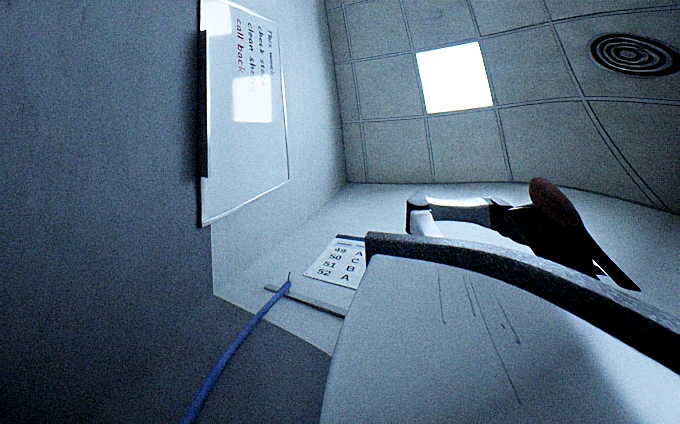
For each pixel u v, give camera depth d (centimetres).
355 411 17.1
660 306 81.7
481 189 159.7
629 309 24.0
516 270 27.5
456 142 191.6
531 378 19.3
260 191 134.8
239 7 162.8
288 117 179.3
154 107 101.1
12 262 52.0
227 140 126.2
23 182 59.8
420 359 19.6
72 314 57.4
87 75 83.9
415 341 20.8
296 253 123.1
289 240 138.4
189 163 106.3
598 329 22.9
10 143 60.5
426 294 25.4
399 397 17.7
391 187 204.8
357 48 268.9
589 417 18.3
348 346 20.8
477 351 20.3
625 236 106.4
